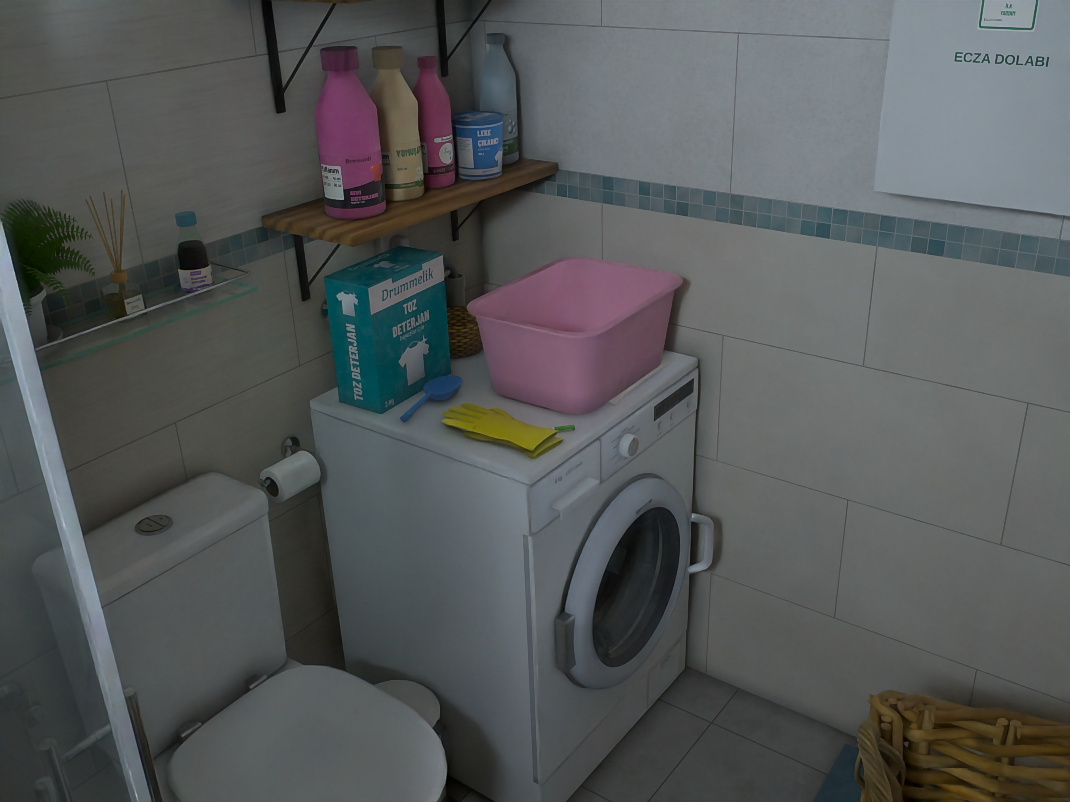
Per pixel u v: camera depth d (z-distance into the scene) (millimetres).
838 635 2298
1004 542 1986
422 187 2027
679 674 2583
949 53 1589
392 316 1981
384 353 1985
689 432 2269
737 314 2151
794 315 2074
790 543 2283
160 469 1899
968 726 1599
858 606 2238
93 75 1621
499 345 2002
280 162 1954
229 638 1886
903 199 1861
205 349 1917
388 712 1838
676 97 2052
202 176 1824
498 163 2146
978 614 2075
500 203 2418
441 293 2094
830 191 1936
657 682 2456
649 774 2294
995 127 1589
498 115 2135
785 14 1865
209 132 1814
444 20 2210
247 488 1900
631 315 1952
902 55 1630
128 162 1704
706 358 2236
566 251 2355
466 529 1940
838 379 2068
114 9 1623
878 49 1792
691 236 2148
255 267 1965
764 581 2365
